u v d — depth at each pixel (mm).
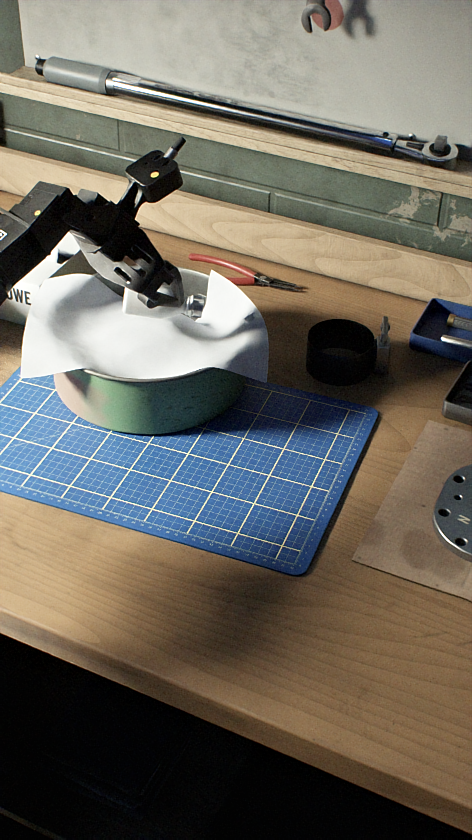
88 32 1549
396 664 1042
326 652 1052
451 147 1374
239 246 1628
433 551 1154
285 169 1550
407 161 1397
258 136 1435
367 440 1301
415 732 983
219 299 1410
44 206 1087
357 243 1533
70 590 1109
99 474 1242
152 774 1669
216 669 1035
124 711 1728
